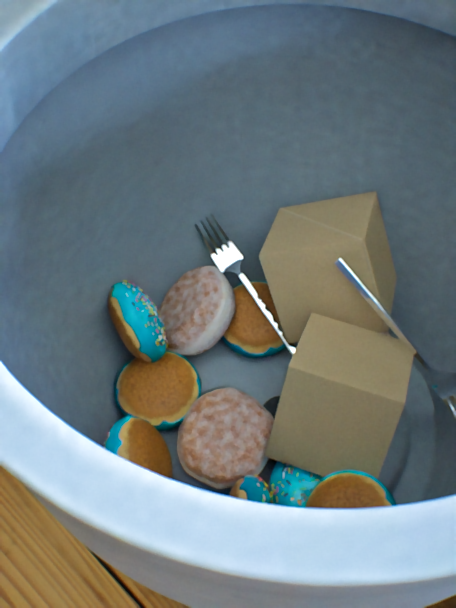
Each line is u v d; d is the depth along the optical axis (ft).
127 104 2.357
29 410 1.317
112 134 2.392
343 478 2.299
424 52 2.286
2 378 1.348
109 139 2.395
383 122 2.519
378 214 2.621
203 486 2.540
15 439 1.290
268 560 1.189
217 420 2.484
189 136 2.561
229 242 2.782
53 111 2.166
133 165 2.518
